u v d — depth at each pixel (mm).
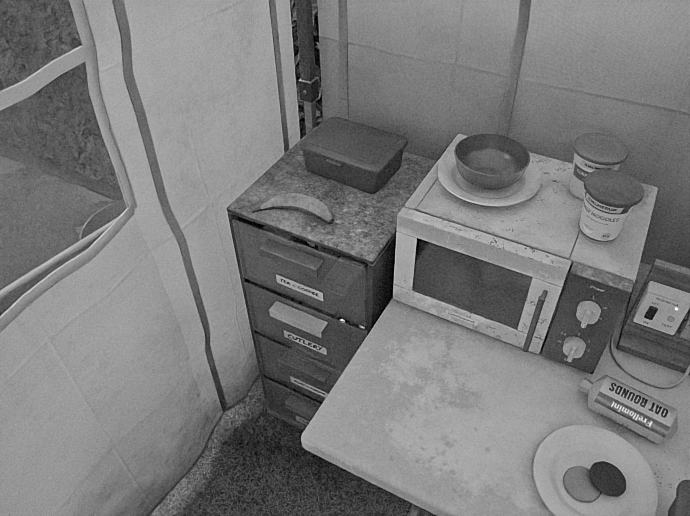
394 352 1212
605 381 1066
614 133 1293
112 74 1052
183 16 1145
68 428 1243
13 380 1066
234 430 1910
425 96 1443
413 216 1128
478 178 1122
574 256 1038
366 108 1560
